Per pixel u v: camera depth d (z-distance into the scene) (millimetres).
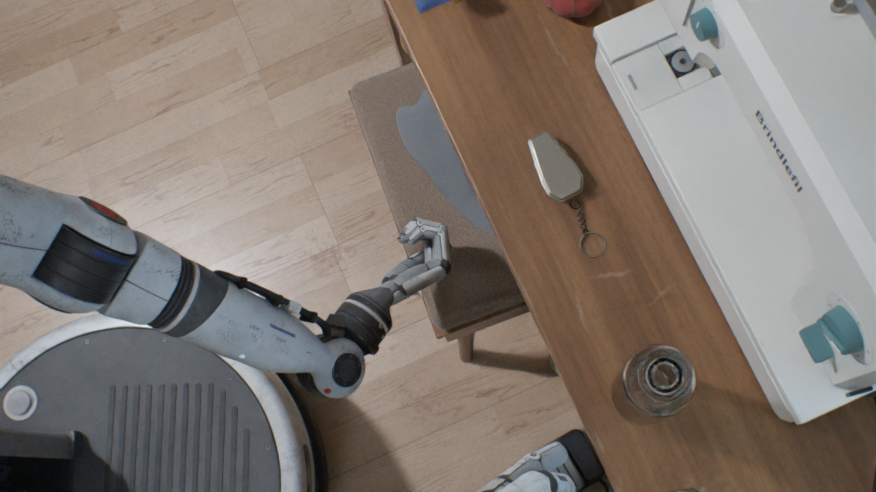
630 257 975
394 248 1757
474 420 1681
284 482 1422
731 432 932
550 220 989
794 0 729
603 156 1000
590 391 949
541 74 1023
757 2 731
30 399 1468
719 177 910
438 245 1168
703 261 935
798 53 720
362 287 1745
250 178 1804
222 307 1002
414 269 1151
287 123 1822
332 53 1847
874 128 704
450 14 1045
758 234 896
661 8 950
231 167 1811
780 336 875
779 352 872
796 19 726
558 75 1022
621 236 980
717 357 948
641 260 974
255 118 1829
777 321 878
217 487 1426
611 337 959
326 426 1696
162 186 1812
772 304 881
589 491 1643
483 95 1023
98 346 1485
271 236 1777
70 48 1885
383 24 1853
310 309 1743
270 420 1442
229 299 1010
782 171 757
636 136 973
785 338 874
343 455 1683
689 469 927
